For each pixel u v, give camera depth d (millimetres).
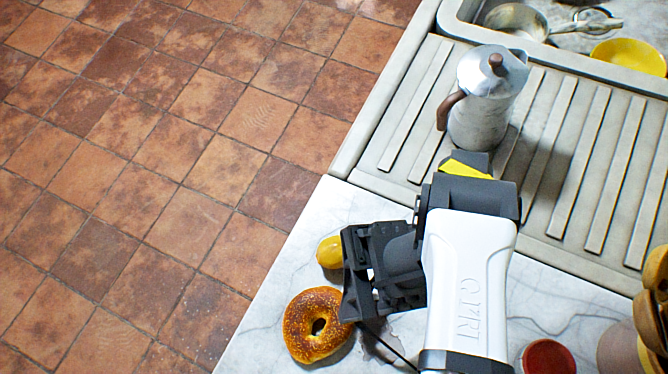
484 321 296
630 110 788
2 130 2073
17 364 1619
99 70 2153
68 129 2029
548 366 580
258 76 2028
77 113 2060
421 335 672
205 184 1831
